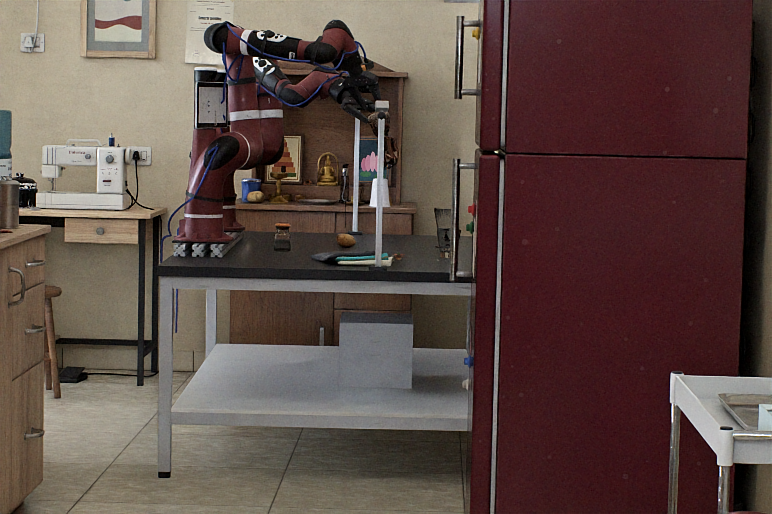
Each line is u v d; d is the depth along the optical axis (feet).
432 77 28.020
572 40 15.326
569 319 15.509
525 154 15.424
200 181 21.838
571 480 15.616
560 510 15.638
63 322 28.464
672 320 15.487
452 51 27.982
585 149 15.394
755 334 15.917
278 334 26.859
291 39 21.626
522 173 15.423
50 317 25.652
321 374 23.262
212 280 20.398
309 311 26.820
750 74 15.634
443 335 28.325
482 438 15.608
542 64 15.348
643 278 15.466
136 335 28.450
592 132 15.381
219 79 23.755
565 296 15.495
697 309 15.474
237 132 22.145
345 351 22.247
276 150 23.965
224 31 21.840
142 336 26.917
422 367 24.072
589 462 15.600
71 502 19.254
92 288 28.410
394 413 20.516
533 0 15.308
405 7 27.948
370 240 24.650
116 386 26.884
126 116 28.188
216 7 28.020
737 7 15.269
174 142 28.201
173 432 23.353
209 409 20.514
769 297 15.301
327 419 20.518
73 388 26.613
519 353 15.543
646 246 15.444
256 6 28.006
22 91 28.200
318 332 26.841
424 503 19.599
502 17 15.335
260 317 26.846
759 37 16.094
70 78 28.165
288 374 23.198
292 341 26.861
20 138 28.257
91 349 28.469
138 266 28.365
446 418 20.518
